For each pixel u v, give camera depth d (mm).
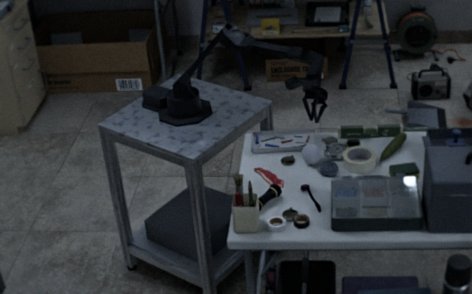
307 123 4294
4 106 4321
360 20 4591
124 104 4637
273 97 4573
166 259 3170
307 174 2599
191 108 2936
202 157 2769
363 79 4684
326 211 2420
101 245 3516
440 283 3136
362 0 4713
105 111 4582
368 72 4757
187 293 3207
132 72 4693
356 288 3028
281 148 2715
